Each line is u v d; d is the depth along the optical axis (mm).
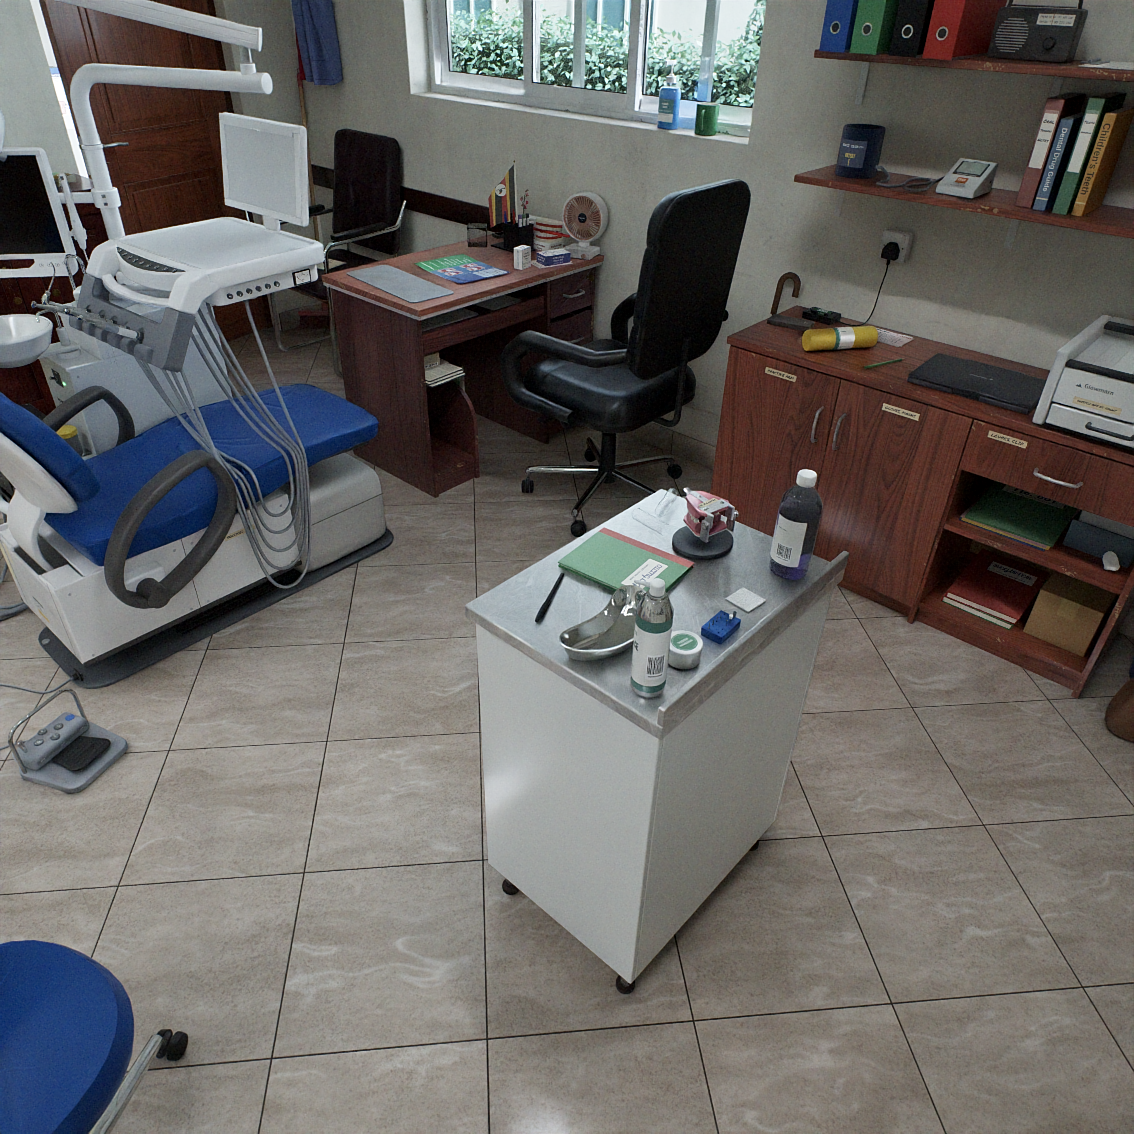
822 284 2912
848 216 2758
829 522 2759
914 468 2485
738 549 1621
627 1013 1699
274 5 4105
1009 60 2158
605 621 1409
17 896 1891
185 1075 1593
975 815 2114
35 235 2536
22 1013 1170
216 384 2930
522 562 2980
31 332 2601
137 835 2028
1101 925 1875
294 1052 1629
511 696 1507
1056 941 1842
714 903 1902
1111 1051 1656
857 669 2550
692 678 1323
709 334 2920
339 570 2913
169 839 2019
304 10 3913
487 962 1781
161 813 2080
